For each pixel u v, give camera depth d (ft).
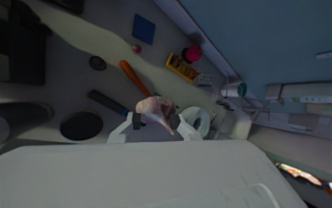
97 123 0.626
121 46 0.938
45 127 0.748
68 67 0.770
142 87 1.028
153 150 0.240
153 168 0.209
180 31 1.257
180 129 0.392
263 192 0.220
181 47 1.297
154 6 1.048
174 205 0.176
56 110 0.767
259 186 0.229
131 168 0.201
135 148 0.236
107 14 0.852
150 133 1.227
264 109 2.328
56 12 0.701
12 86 0.646
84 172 0.182
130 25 0.954
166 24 1.145
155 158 0.226
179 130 0.399
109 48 0.891
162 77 1.210
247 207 0.193
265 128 5.258
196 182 0.204
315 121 2.251
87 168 0.187
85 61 0.818
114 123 0.996
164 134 1.342
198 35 1.249
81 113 0.590
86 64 0.823
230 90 1.754
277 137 4.804
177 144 0.268
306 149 4.060
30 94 0.689
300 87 1.449
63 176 0.172
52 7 0.689
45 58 0.703
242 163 0.258
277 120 3.668
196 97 1.575
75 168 0.184
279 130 4.842
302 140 4.219
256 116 2.421
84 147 0.217
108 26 0.866
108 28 0.868
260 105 2.854
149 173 0.201
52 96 0.746
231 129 3.386
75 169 0.183
